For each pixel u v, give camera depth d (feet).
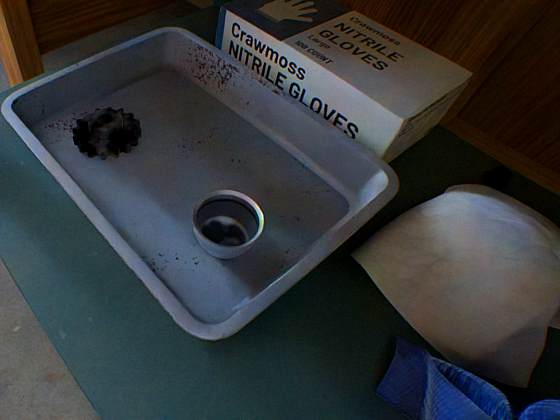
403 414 0.818
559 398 0.831
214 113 1.369
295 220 1.116
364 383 0.875
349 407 0.850
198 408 0.871
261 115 1.304
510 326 0.777
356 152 1.075
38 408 1.548
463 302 0.856
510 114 1.954
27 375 1.621
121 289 1.038
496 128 2.038
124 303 1.017
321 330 0.951
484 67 1.741
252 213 1.038
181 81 1.474
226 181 1.202
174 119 1.359
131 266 0.906
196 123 1.344
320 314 0.974
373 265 0.994
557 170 1.913
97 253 1.099
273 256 1.058
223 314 0.978
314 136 1.170
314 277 1.029
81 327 0.987
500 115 1.993
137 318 0.994
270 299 0.846
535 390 0.842
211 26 1.704
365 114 1.098
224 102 1.396
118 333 0.975
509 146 2.030
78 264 1.083
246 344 0.944
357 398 0.859
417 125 1.113
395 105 1.042
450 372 0.801
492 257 0.831
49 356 1.662
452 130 2.110
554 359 0.877
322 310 0.979
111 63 1.387
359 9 2.329
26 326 1.738
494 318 0.802
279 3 1.360
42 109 1.342
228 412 0.863
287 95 1.204
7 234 1.146
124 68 1.433
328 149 1.149
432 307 0.905
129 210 1.159
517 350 0.814
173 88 1.452
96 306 1.016
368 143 1.141
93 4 1.915
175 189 1.193
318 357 0.916
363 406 0.848
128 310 1.006
